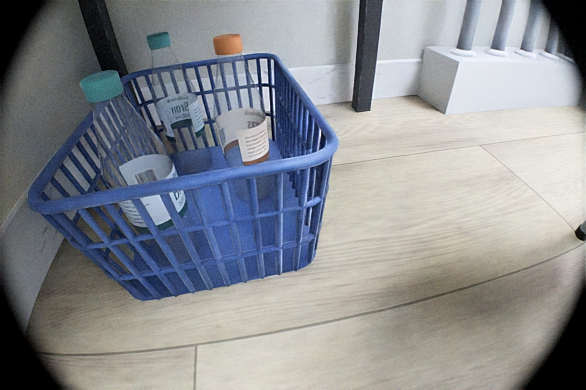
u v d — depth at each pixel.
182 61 0.544
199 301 0.278
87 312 0.267
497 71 0.533
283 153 0.453
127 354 0.234
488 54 0.559
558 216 0.336
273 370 0.224
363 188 0.405
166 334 0.250
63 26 0.389
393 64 0.619
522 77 0.551
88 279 0.299
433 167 0.437
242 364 0.229
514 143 0.485
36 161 0.323
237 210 0.374
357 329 0.248
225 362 0.230
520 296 0.256
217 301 0.277
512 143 0.486
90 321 0.259
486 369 0.207
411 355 0.226
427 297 0.268
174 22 0.495
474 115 0.580
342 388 0.210
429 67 0.606
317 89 0.628
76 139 0.247
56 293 0.283
